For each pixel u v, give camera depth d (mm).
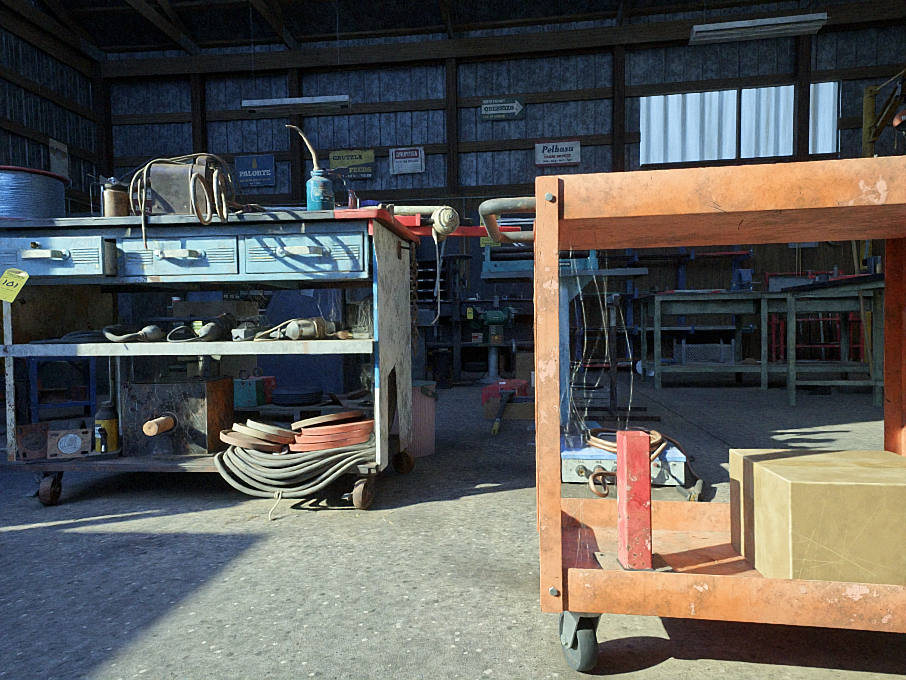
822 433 3232
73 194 8331
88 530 1823
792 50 7777
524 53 8147
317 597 1332
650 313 5977
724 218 972
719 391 5261
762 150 7852
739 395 4955
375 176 8491
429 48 8125
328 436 2030
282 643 1144
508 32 8223
